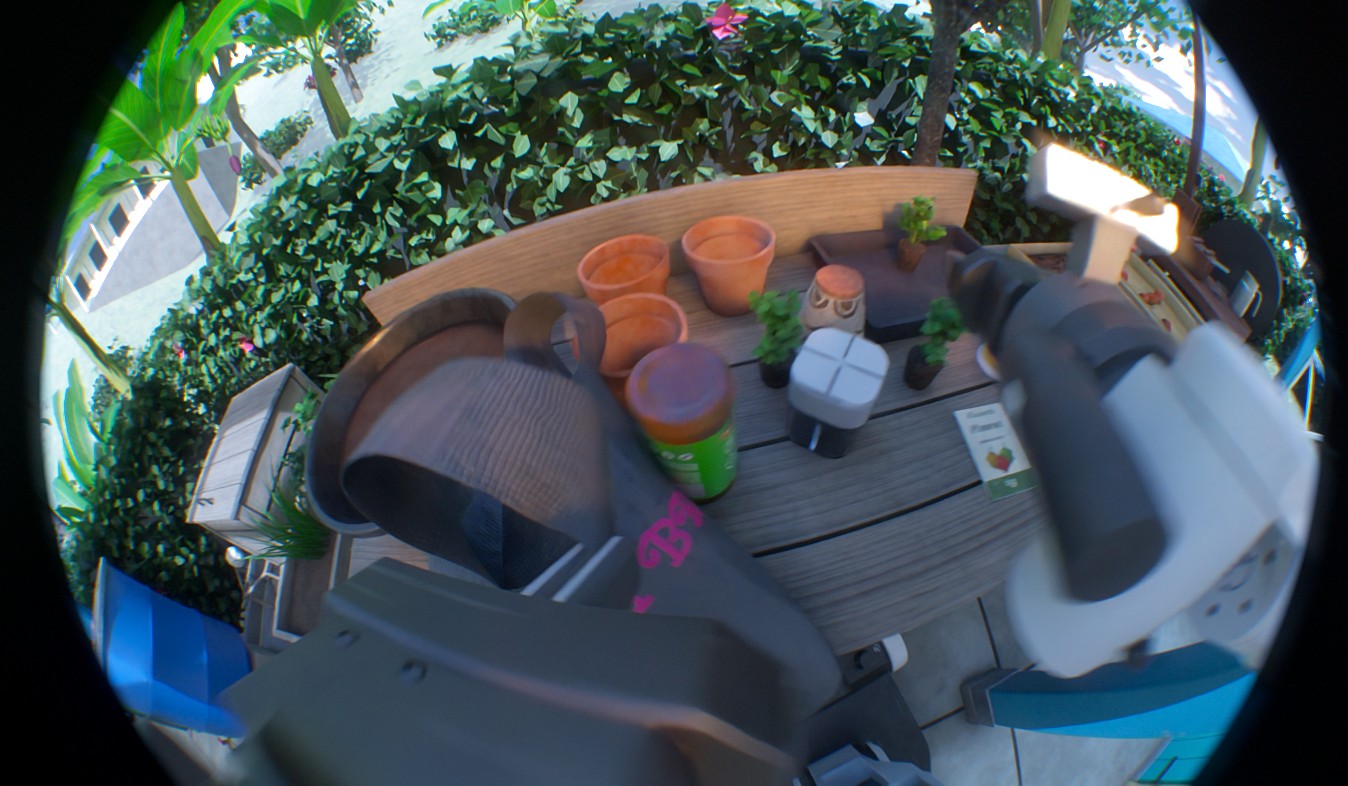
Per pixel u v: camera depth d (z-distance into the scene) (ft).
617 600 0.349
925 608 0.872
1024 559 0.330
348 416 1.272
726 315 1.683
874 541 1.029
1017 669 1.924
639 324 1.407
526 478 0.365
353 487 0.351
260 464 2.264
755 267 1.422
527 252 1.651
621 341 1.435
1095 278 0.352
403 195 2.723
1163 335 0.213
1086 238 0.340
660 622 0.206
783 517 1.128
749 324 1.636
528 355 1.116
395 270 3.594
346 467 0.327
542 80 2.330
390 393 1.314
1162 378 0.167
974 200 3.869
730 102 2.932
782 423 1.325
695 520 0.814
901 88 2.776
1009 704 1.591
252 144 11.380
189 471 2.808
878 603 0.916
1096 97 1.989
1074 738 1.391
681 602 0.685
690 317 1.714
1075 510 0.176
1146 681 0.521
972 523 0.984
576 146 3.075
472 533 0.738
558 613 0.213
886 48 2.179
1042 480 0.233
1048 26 3.480
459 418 0.365
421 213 3.091
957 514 1.014
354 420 1.259
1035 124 2.722
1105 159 2.746
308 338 3.631
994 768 1.625
